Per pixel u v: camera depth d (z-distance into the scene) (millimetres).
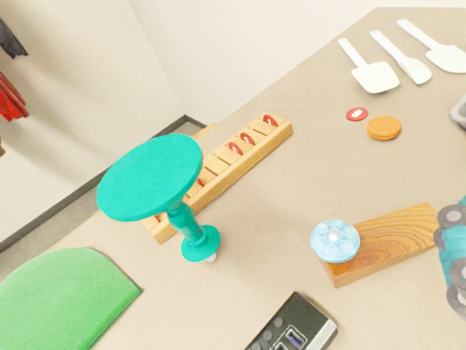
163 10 1634
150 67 2167
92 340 333
